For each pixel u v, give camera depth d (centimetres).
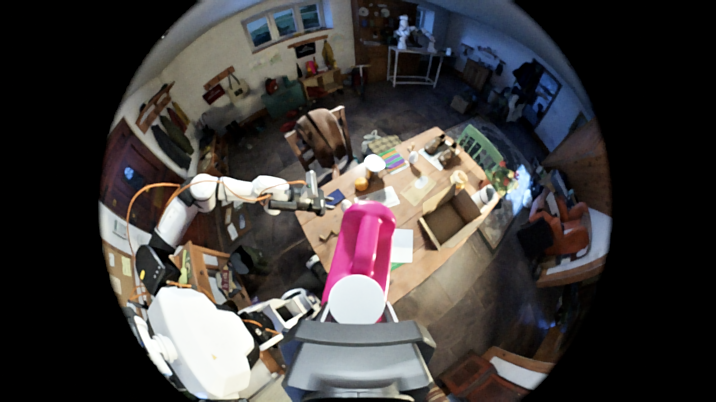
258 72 172.3
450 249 70.2
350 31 179.9
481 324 100.9
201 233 124.4
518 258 122.3
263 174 189.7
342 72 261.4
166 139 79.6
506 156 182.6
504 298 106.9
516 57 109.7
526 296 98.3
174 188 99.2
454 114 223.8
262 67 168.9
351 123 216.1
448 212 77.5
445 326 108.3
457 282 125.2
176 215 22.3
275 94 201.3
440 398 45.0
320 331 8.8
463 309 112.6
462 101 204.0
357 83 254.0
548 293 84.2
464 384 48.7
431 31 215.5
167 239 18.6
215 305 25.5
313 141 87.1
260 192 44.2
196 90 116.0
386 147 141.5
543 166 162.0
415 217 78.3
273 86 191.0
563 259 65.7
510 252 127.5
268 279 137.1
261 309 51.2
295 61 193.3
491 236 137.8
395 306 122.8
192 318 13.4
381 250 23.1
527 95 150.0
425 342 7.5
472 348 89.8
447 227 74.4
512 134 209.0
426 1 114.4
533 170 170.2
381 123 213.2
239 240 154.7
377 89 258.3
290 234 155.5
